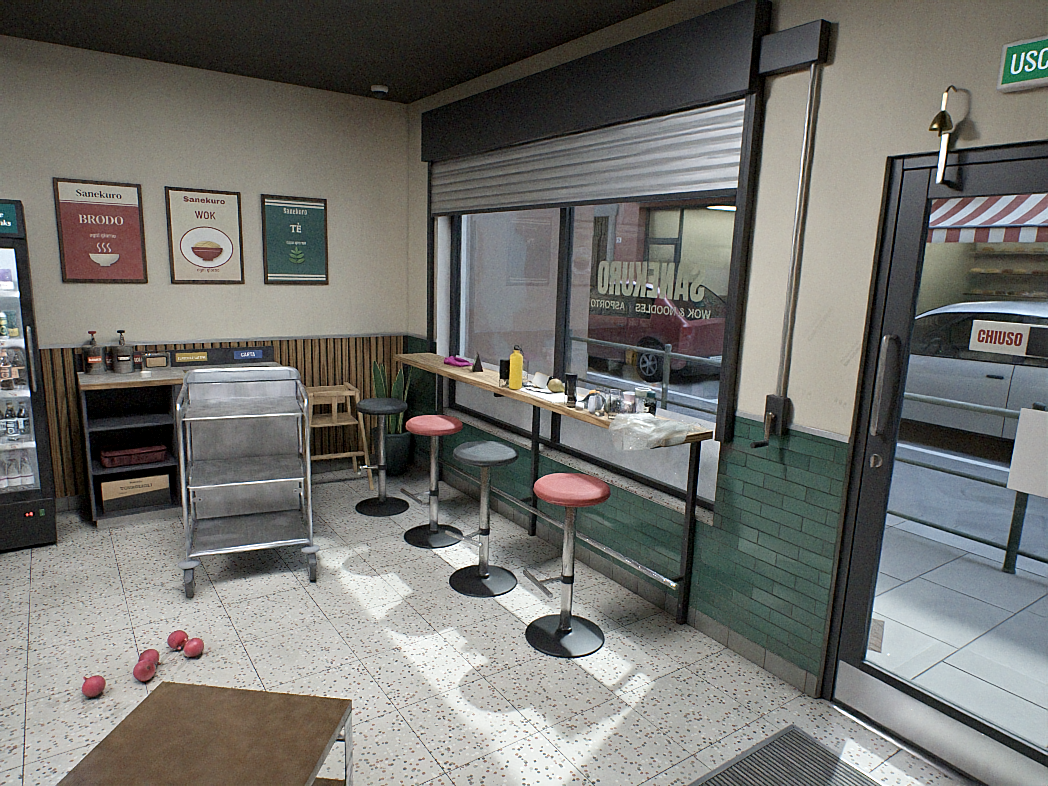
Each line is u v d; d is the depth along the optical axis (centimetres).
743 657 311.1
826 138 258.3
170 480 482.0
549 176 392.4
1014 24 206.4
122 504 437.2
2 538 387.8
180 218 462.2
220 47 406.6
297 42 392.1
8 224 363.6
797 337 275.4
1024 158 210.2
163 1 334.3
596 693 281.5
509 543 428.2
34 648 300.1
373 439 553.0
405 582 372.3
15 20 369.8
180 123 454.6
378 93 486.0
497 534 441.7
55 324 435.5
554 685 285.9
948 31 221.2
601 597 362.7
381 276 553.6
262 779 171.3
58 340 437.9
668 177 318.3
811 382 272.0
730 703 277.9
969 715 237.3
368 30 367.3
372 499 493.0
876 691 264.1
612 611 348.5
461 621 334.1
